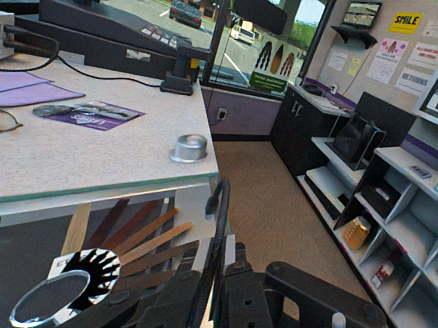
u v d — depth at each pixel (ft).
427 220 4.025
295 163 5.742
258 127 6.993
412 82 4.785
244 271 0.263
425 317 3.356
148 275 0.687
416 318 3.274
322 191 5.026
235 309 0.183
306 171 5.878
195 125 1.722
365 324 0.198
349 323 0.202
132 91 1.804
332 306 0.217
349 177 4.074
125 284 0.643
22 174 0.821
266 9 5.384
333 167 6.289
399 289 3.646
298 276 0.265
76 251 0.669
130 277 0.665
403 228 3.636
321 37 7.008
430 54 4.566
